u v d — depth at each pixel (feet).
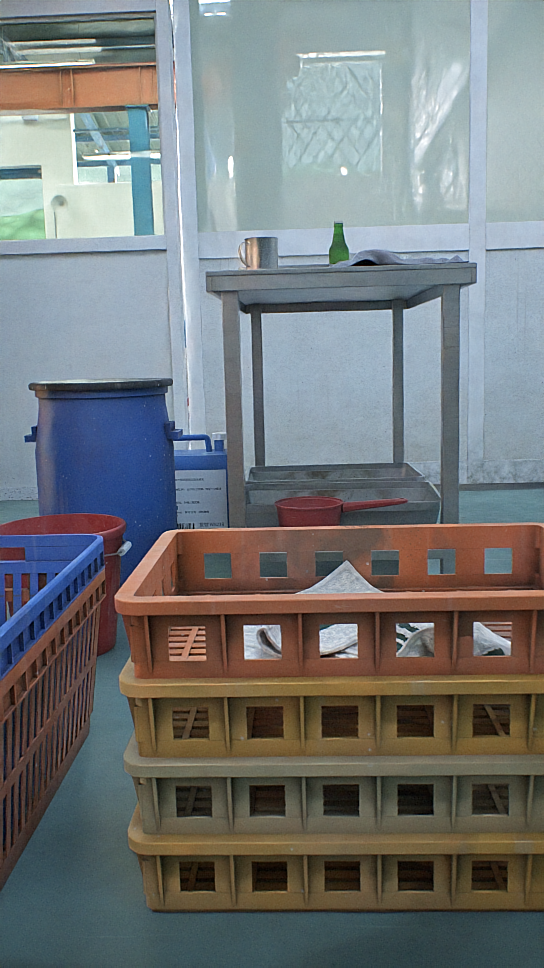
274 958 3.140
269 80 12.836
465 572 4.351
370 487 8.438
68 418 7.640
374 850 3.260
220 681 3.207
